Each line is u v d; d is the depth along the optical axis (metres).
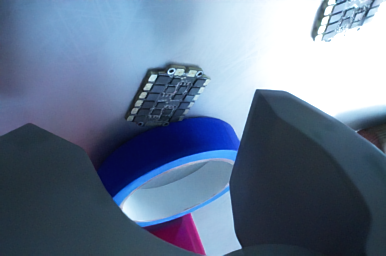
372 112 0.308
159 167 0.186
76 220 0.075
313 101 0.248
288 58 0.192
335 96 0.254
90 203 0.079
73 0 0.118
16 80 0.136
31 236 0.072
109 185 0.200
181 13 0.138
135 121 0.181
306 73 0.213
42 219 0.075
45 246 0.070
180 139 0.193
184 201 0.265
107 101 0.165
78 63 0.140
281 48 0.182
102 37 0.134
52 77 0.141
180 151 0.189
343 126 0.117
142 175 0.187
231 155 0.210
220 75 0.181
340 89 0.248
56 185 0.084
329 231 0.103
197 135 0.197
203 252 0.311
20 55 0.128
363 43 0.209
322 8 0.169
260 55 0.180
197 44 0.156
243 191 0.153
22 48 0.126
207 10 0.142
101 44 0.136
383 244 0.079
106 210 0.077
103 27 0.130
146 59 0.152
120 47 0.141
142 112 0.176
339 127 0.116
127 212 0.234
